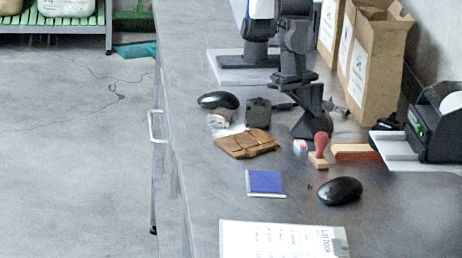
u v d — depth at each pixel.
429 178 2.231
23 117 4.653
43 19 5.315
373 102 2.428
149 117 2.723
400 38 2.364
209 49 2.849
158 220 3.414
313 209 2.111
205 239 2.006
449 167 1.983
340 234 2.020
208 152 2.334
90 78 5.053
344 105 2.565
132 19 5.571
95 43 5.471
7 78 5.047
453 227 2.051
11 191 4.051
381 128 2.273
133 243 3.718
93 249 3.681
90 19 5.320
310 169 2.265
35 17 5.341
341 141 2.388
